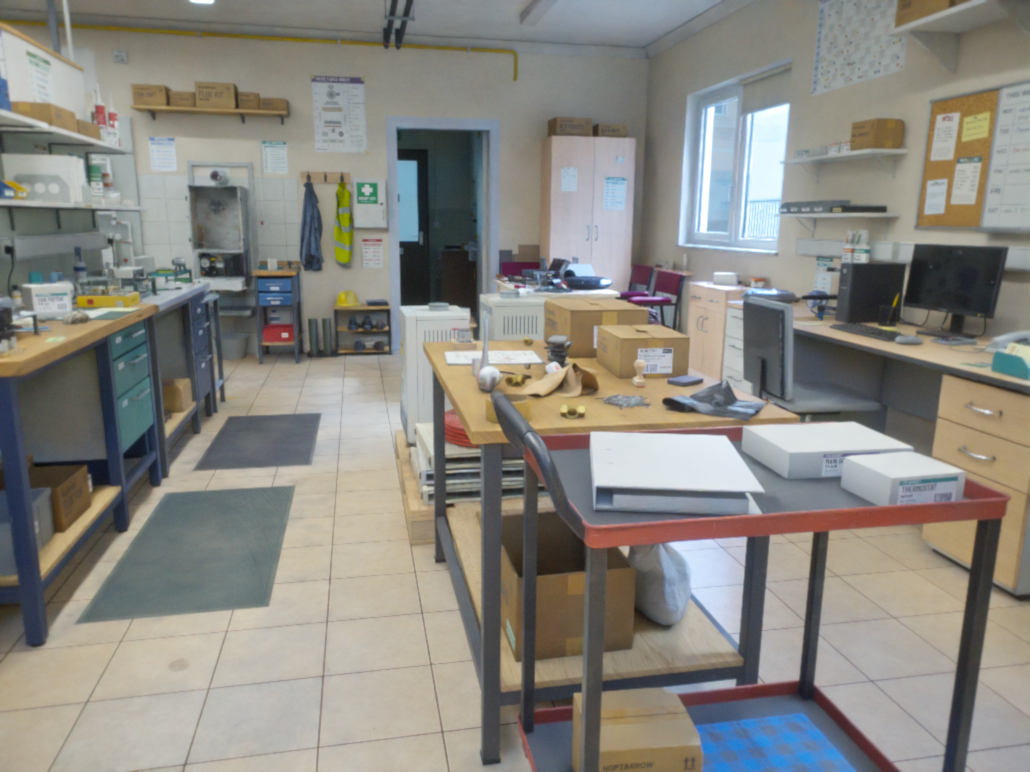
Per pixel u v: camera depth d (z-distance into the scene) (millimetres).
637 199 7645
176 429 3970
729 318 4907
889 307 3758
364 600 2568
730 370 4917
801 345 3980
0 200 2749
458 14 6162
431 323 3608
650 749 1343
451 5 5907
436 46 6919
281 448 4243
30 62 3722
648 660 1875
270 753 1837
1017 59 3332
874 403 3485
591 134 7083
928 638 2374
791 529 1133
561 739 1602
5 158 3365
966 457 2759
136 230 6774
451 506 3080
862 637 2373
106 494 2962
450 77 7055
